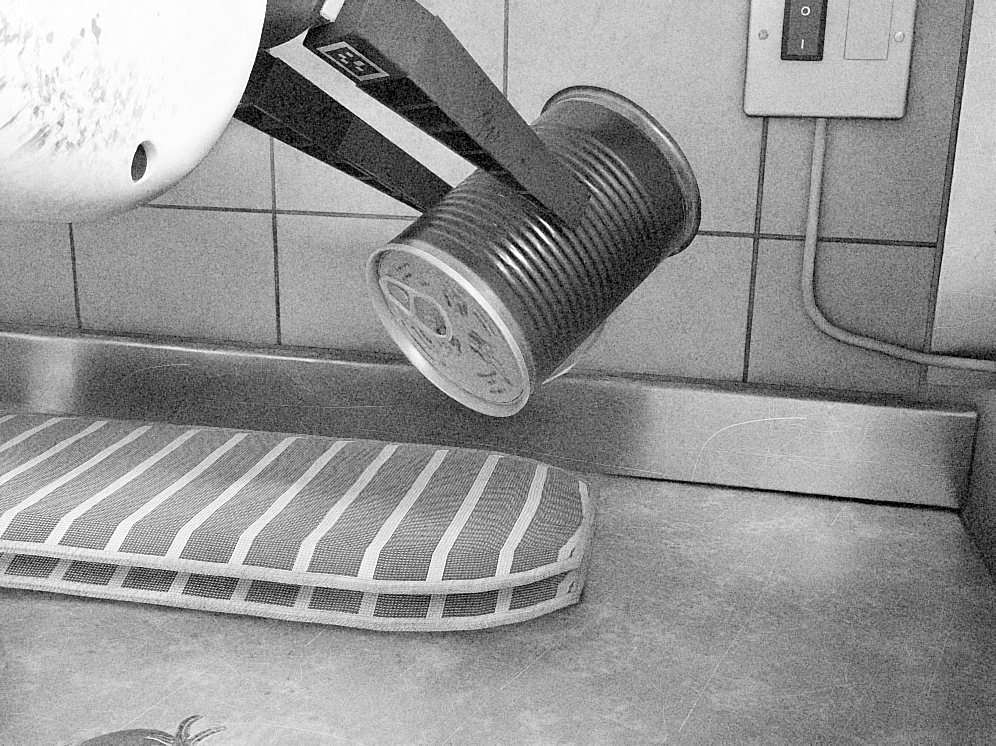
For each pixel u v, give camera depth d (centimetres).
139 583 48.2
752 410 61.7
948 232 58.1
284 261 68.1
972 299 58.7
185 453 58.3
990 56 55.3
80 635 45.7
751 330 62.1
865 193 58.7
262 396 69.2
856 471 61.2
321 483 54.3
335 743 38.7
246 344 70.6
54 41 13.5
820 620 48.0
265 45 32.8
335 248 67.0
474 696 41.8
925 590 51.0
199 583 48.0
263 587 47.7
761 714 40.9
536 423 65.1
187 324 71.0
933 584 51.6
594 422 64.2
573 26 60.1
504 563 46.5
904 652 45.4
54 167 14.1
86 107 14.3
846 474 61.3
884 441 60.3
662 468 63.9
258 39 18.7
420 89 32.5
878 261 59.4
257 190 67.3
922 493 60.6
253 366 68.8
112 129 14.8
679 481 64.1
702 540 56.2
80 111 14.2
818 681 43.2
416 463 57.3
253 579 48.2
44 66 13.4
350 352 69.0
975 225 57.6
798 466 61.9
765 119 58.9
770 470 62.4
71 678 42.4
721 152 59.9
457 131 36.8
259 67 40.7
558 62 60.8
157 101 15.8
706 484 63.8
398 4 31.3
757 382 62.8
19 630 46.0
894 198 58.4
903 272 59.2
